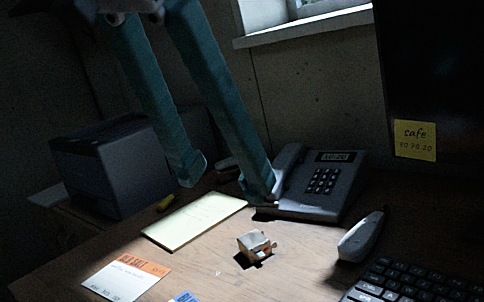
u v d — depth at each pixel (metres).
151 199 1.099
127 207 1.049
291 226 0.740
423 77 0.600
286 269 0.620
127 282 0.692
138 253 0.785
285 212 0.769
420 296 0.470
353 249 0.582
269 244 0.663
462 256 0.549
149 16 0.337
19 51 1.629
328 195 0.753
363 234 0.615
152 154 1.092
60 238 1.438
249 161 0.451
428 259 0.562
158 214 0.942
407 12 0.581
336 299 0.532
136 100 1.587
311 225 0.726
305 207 0.751
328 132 0.957
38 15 1.671
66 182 1.290
